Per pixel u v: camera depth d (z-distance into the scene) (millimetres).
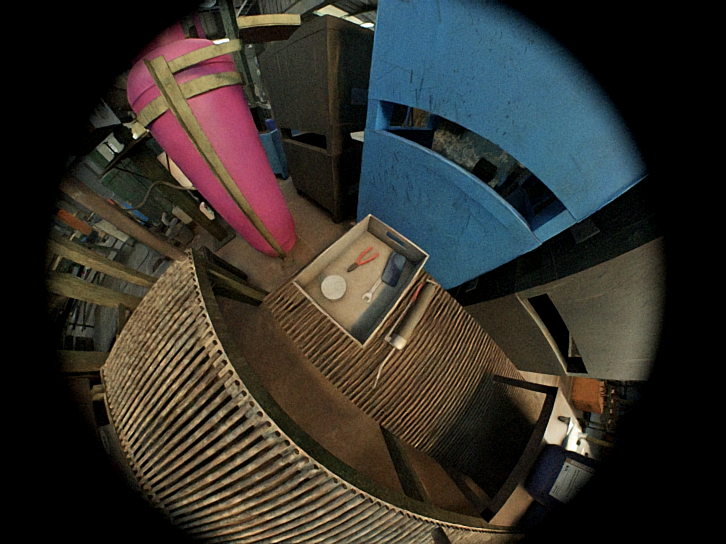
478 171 1161
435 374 447
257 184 447
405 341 447
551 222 148
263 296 669
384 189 495
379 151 378
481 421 341
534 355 332
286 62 210
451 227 396
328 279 484
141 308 162
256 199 487
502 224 255
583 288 120
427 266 619
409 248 553
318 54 165
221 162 273
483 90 92
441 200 360
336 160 596
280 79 293
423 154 293
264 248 767
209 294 249
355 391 415
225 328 232
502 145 145
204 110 132
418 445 322
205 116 145
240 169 347
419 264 540
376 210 619
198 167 241
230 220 504
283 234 776
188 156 195
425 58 95
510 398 372
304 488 88
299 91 325
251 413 148
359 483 113
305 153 666
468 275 457
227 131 223
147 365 116
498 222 262
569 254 163
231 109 186
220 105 153
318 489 91
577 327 148
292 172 958
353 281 564
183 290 206
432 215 423
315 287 544
